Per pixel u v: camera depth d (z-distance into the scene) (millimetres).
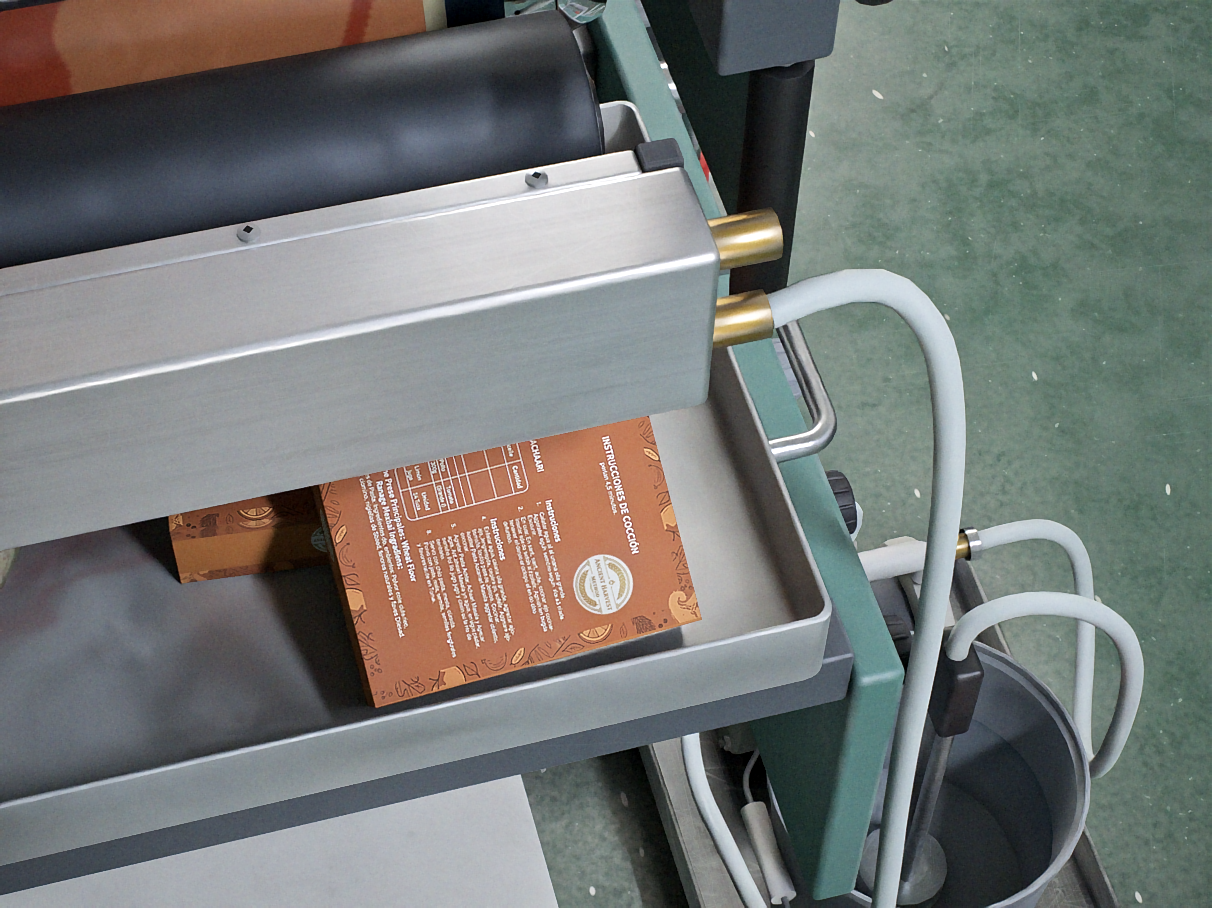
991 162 2238
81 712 915
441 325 754
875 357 2098
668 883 1796
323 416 775
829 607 901
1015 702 1650
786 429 1024
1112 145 2254
